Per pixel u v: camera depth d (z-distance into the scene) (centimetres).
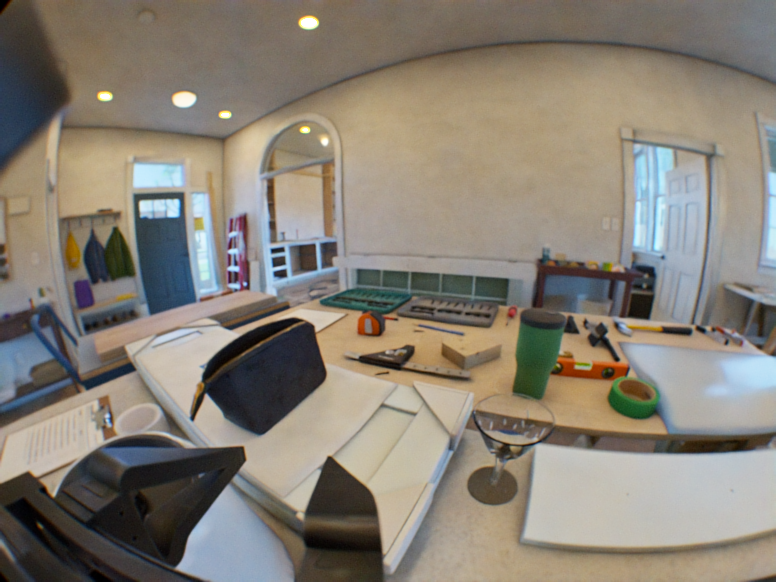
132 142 236.7
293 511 19.3
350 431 31.2
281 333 33.6
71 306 196.5
